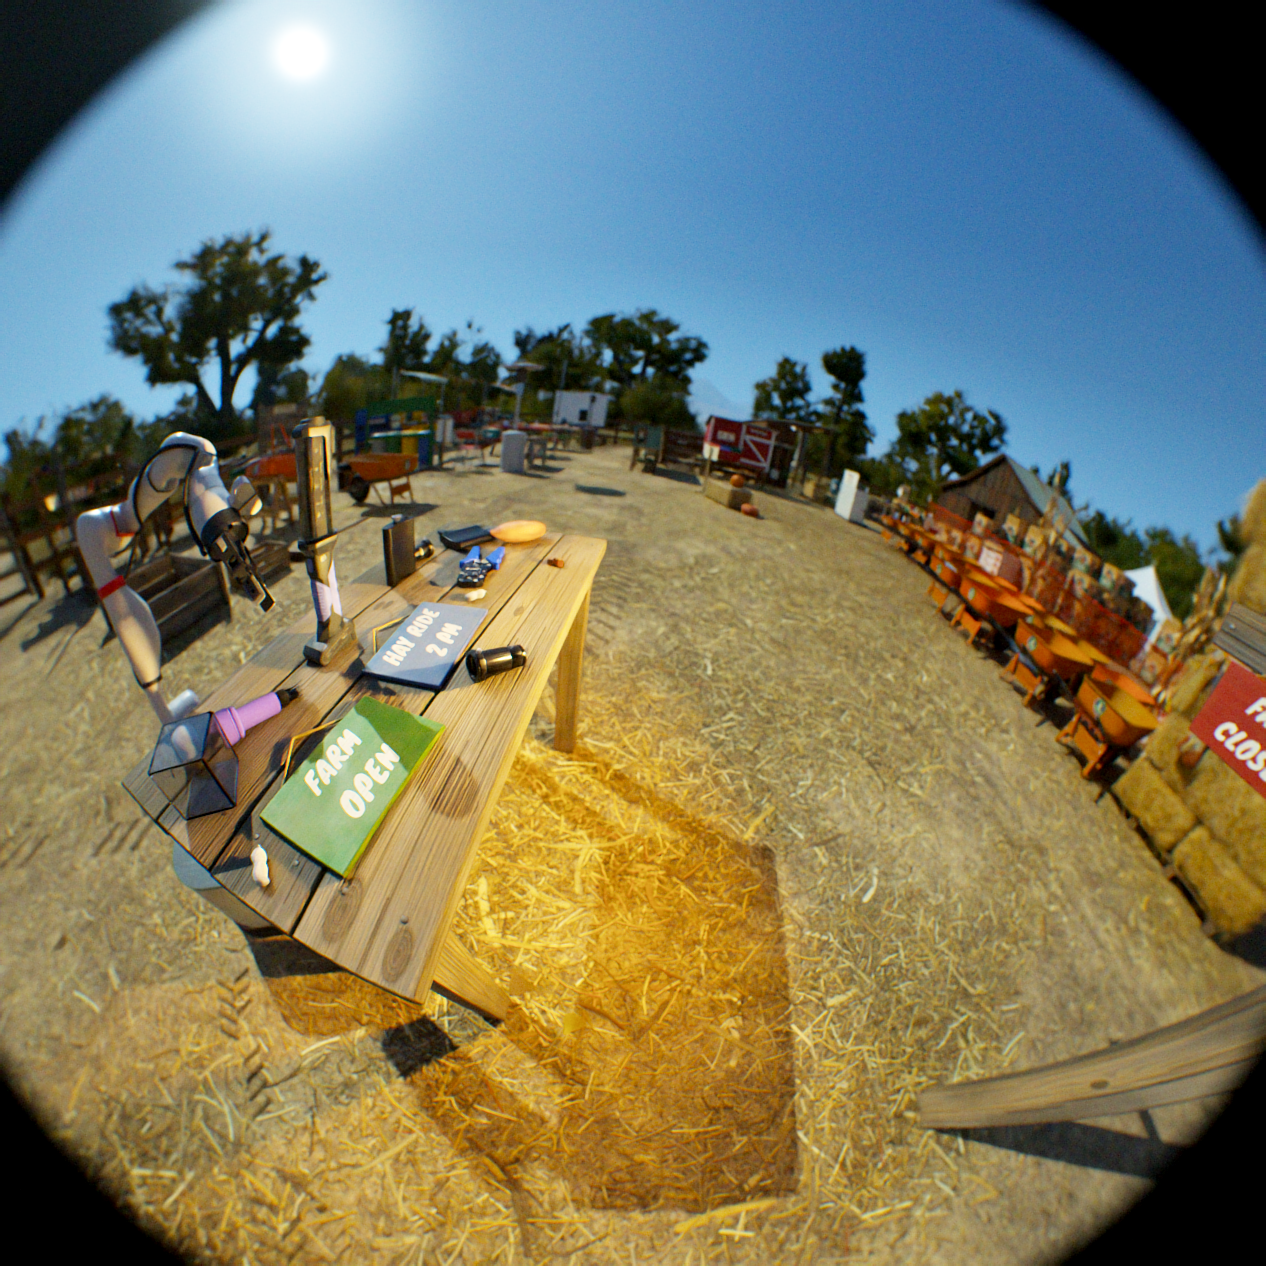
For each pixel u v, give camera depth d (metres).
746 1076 0.478
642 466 9.939
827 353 30.242
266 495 4.484
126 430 2.960
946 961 0.659
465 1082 0.406
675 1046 0.563
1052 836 1.002
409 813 0.317
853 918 0.875
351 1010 0.463
